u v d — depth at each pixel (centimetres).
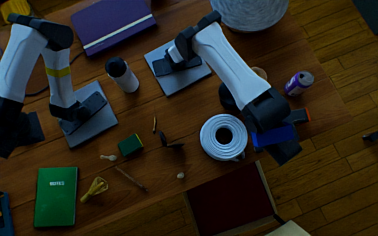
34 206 83.9
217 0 84.9
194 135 86.5
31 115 71.1
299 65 90.2
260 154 83.9
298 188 151.0
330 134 157.2
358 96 161.7
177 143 86.2
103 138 87.9
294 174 153.0
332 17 175.2
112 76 75.4
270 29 94.0
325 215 146.9
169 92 89.4
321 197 149.3
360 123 157.8
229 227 105.0
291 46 92.0
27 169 86.8
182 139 86.4
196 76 90.2
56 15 100.2
